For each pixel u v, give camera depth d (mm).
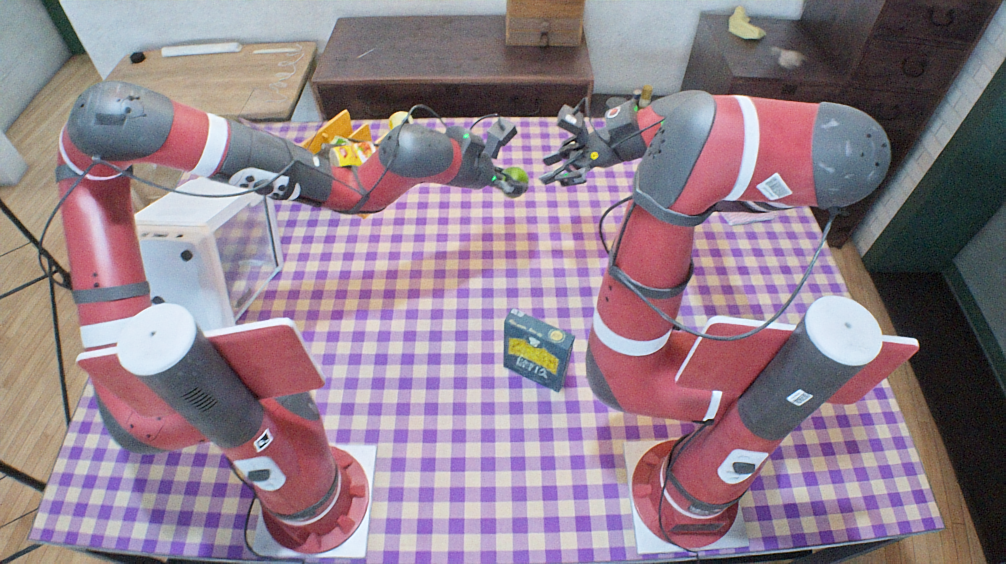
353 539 960
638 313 649
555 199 1506
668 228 548
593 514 1000
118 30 2029
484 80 1744
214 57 2035
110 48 2091
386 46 1865
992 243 2023
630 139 943
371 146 1389
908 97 1741
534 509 1006
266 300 1298
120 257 743
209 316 1013
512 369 1176
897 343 571
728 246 1404
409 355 1209
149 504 995
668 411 772
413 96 1793
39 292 2255
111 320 722
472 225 1446
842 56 1717
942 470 1767
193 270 964
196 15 2001
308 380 685
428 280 1336
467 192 1522
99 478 1022
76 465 1036
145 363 500
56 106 3154
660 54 2159
